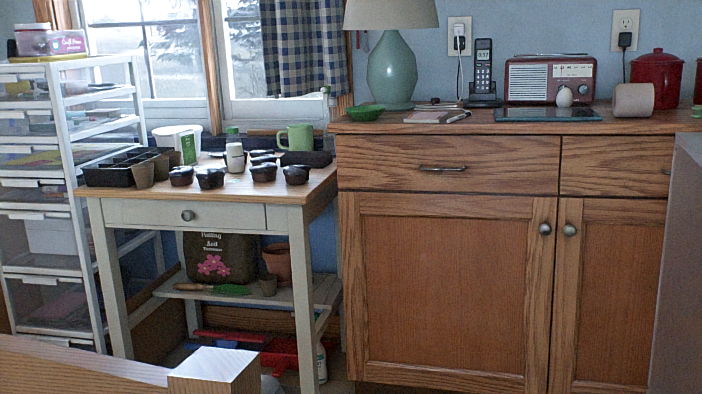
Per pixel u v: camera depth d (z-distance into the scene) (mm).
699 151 1092
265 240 2177
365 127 1514
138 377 297
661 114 1466
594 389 1582
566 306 1536
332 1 1761
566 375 1590
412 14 1557
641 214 1429
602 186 1432
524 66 1661
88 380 308
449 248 1577
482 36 1803
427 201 1546
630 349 1538
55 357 319
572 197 1459
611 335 1539
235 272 1990
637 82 1537
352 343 1718
